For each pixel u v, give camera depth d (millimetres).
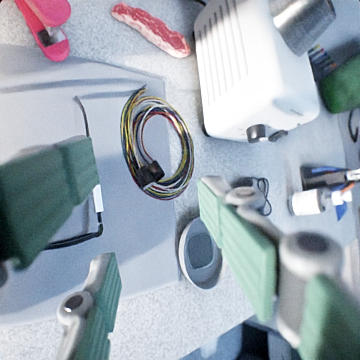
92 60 259
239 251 63
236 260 66
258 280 52
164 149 303
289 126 330
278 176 473
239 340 1519
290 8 239
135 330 244
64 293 206
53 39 226
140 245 261
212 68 320
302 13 235
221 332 317
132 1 312
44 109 220
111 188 251
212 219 92
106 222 242
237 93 278
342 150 812
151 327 256
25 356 175
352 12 522
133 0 314
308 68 300
